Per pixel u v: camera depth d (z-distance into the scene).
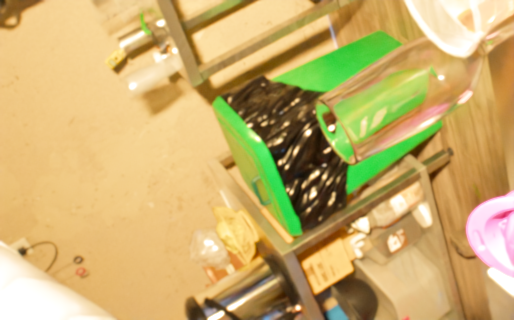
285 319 3.068
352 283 3.649
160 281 3.864
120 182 3.546
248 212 3.254
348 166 3.027
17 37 3.054
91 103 3.335
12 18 3.015
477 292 3.885
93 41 3.240
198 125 3.659
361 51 3.216
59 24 3.132
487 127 2.933
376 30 3.384
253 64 3.695
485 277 1.281
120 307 3.793
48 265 3.495
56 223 3.442
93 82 3.305
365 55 3.186
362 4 3.377
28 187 3.309
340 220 3.109
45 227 3.419
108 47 3.286
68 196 3.429
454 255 3.909
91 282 3.653
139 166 3.569
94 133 3.392
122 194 3.574
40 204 3.367
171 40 2.810
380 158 3.127
